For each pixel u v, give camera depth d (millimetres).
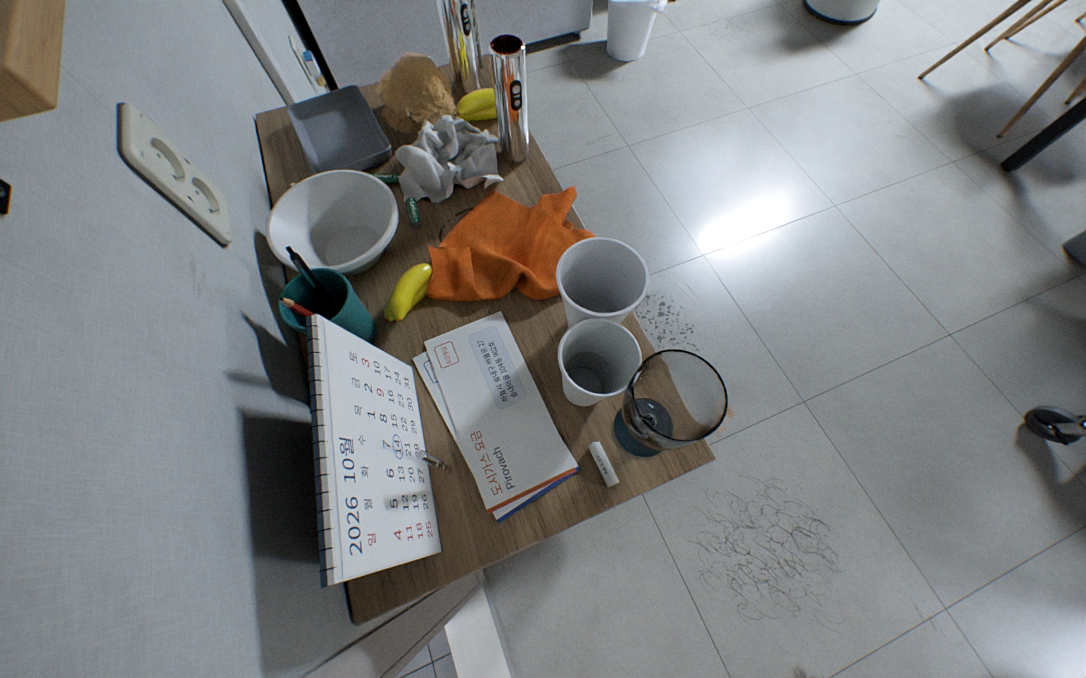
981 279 1504
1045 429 1234
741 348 1393
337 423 337
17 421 195
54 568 188
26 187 245
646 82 1935
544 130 1806
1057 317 1442
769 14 2151
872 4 2045
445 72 743
